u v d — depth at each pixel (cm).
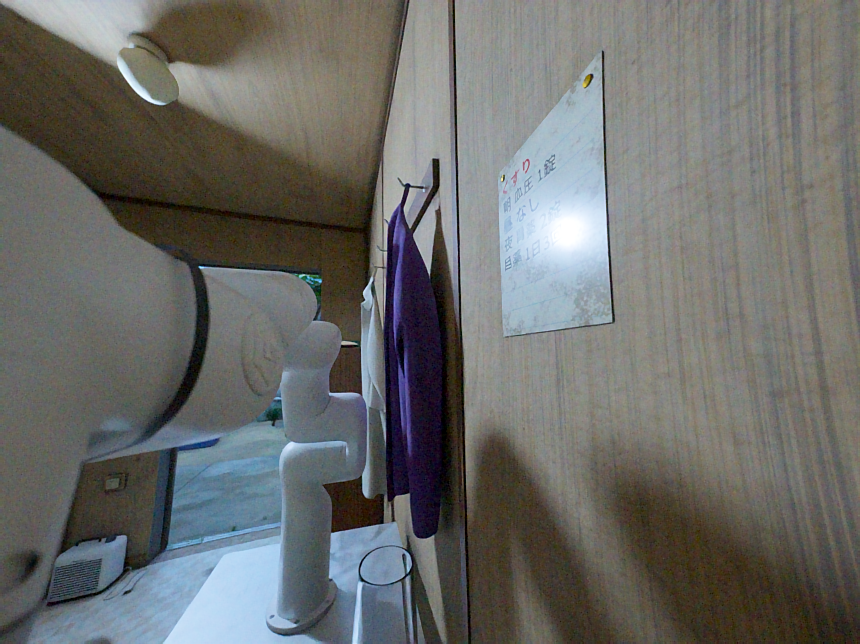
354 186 179.7
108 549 168.0
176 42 103.6
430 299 56.9
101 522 180.1
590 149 24.0
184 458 376.6
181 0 92.7
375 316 114.2
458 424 48.9
